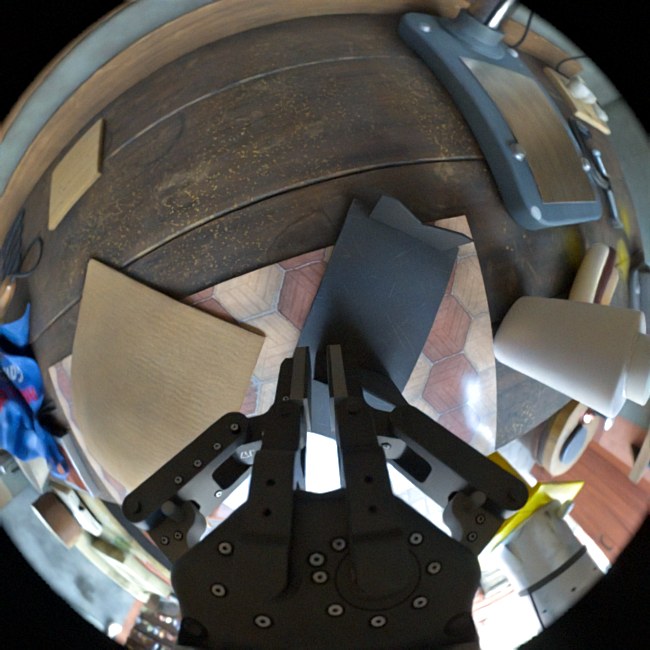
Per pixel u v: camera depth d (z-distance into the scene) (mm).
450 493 61
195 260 180
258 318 183
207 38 125
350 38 140
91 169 153
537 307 147
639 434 244
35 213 165
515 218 164
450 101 153
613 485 370
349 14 128
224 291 180
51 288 183
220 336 179
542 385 192
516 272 177
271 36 139
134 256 179
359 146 165
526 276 177
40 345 195
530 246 173
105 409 159
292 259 176
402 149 164
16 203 139
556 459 508
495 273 178
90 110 129
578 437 465
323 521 51
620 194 146
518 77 107
